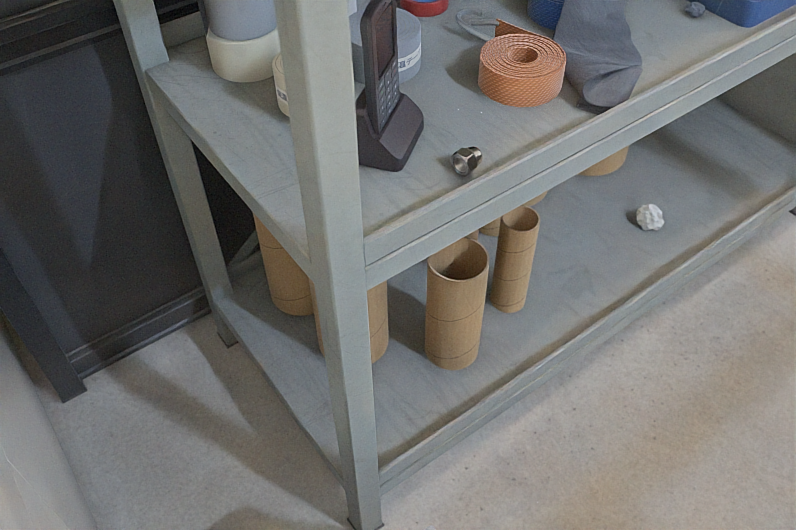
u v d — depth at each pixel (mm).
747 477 1070
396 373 1062
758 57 841
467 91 798
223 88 809
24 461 751
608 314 1093
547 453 1103
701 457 1093
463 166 705
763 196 1304
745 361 1209
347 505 994
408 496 1060
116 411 1161
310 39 439
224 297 1160
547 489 1064
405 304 1148
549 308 1139
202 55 855
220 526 1033
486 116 768
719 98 1533
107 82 905
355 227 578
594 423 1136
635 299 1110
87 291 1089
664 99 767
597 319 1123
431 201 681
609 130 736
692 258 1165
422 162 719
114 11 842
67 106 892
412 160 721
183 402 1171
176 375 1206
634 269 1191
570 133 699
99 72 891
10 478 640
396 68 699
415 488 1068
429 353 1066
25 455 775
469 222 679
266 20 778
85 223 1013
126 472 1090
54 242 1001
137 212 1056
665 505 1044
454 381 1051
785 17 900
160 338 1223
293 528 1030
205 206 1020
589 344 1095
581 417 1143
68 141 922
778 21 893
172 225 1111
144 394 1182
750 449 1101
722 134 1425
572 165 730
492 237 1244
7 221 938
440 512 1043
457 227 672
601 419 1140
